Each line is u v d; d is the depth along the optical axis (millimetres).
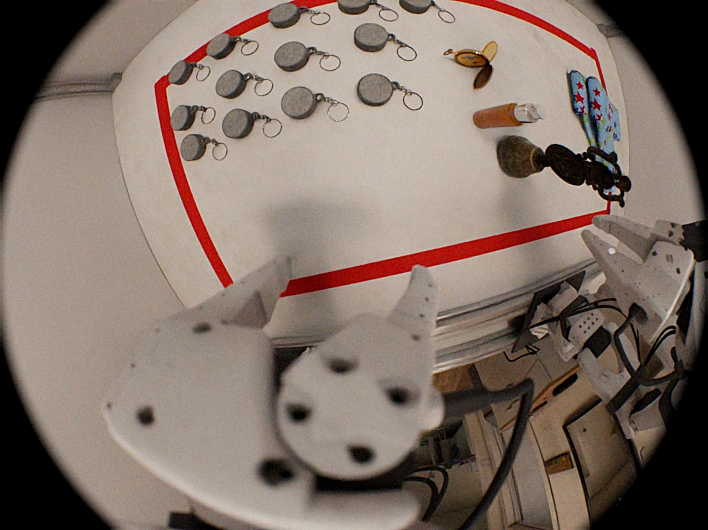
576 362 441
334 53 120
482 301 251
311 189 189
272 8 81
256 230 210
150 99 113
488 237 208
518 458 935
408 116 152
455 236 210
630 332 193
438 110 146
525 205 185
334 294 250
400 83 135
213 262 231
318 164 177
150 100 114
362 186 187
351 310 263
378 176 182
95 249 117
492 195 184
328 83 137
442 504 2260
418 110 148
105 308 124
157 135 142
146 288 204
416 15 89
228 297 60
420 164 174
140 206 186
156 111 125
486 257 221
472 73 119
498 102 131
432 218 201
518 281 240
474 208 193
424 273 84
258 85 133
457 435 3237
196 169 172
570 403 444
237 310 54
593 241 73
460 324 236
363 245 218
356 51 119
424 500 2545
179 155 160
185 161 165
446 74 125
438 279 238
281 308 264
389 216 201
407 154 170
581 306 136
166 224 203
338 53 120
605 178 52
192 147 147
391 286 243
